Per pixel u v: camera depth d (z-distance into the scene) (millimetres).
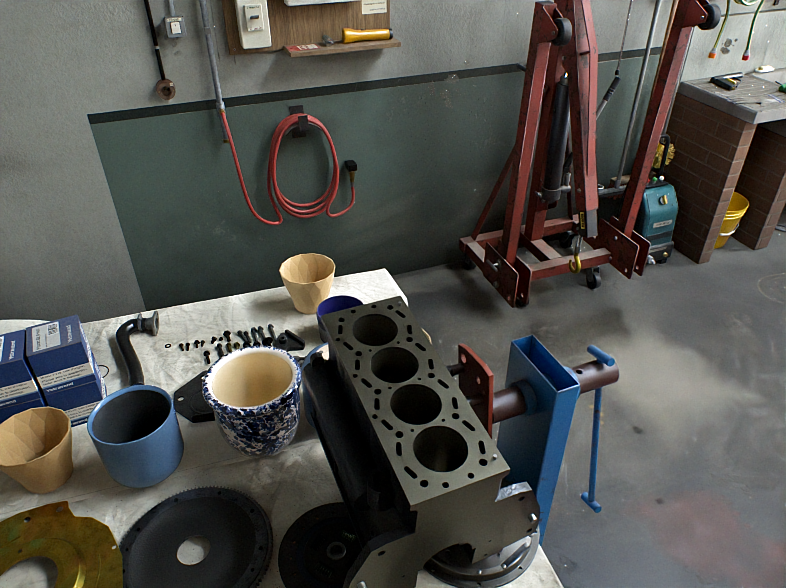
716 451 2304
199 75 2383
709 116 3063
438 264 3344
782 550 1976
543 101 2807
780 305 3040
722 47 3165
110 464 1178
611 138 3290
